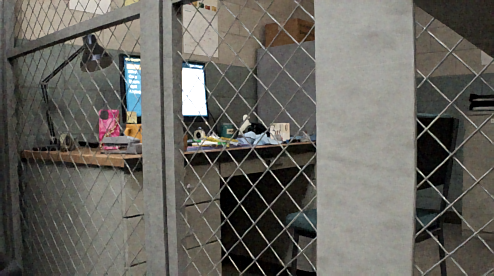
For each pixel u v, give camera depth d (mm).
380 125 139
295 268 1656
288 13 3181
